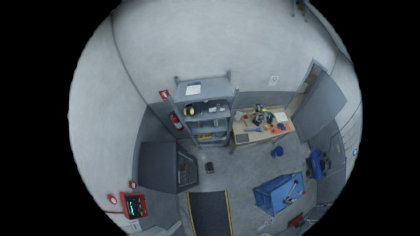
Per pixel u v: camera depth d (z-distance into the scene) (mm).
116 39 296
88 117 193
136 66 706
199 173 1801
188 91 902
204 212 1220
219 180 1699
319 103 1233
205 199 1429
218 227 939
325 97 1000
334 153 710
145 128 1123
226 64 925
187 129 1266
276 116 1570
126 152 650
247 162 1903
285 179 1153
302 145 1926
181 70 914
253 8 373
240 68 976
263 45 722
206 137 1795
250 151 2054
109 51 294
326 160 908
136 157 797
